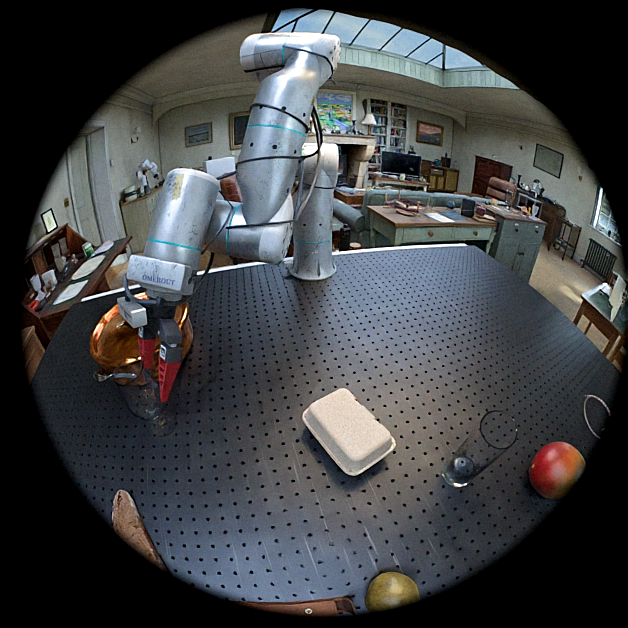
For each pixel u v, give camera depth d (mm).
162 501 308
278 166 386
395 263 995
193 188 339
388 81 3814
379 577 210
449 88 3371
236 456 406
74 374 493
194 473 367
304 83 324
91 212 2379
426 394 520
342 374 570
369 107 4974
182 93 3441
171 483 341
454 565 228
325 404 426
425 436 441
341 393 445
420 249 1119
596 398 425
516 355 597
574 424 389
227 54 2086
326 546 284
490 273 975
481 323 709
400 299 800
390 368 582
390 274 924
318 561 269
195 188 341
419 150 6259
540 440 385
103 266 1207
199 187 344
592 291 1164
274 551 272
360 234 2224
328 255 875
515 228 2001
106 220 2580
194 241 368
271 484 369
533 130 3569
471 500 322
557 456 270
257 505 336
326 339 657
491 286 888
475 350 620
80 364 526
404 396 519
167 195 330
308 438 445
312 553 273
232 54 2125
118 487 302
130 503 276
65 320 679
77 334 628
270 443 433
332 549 279
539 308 780
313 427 417
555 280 2839
